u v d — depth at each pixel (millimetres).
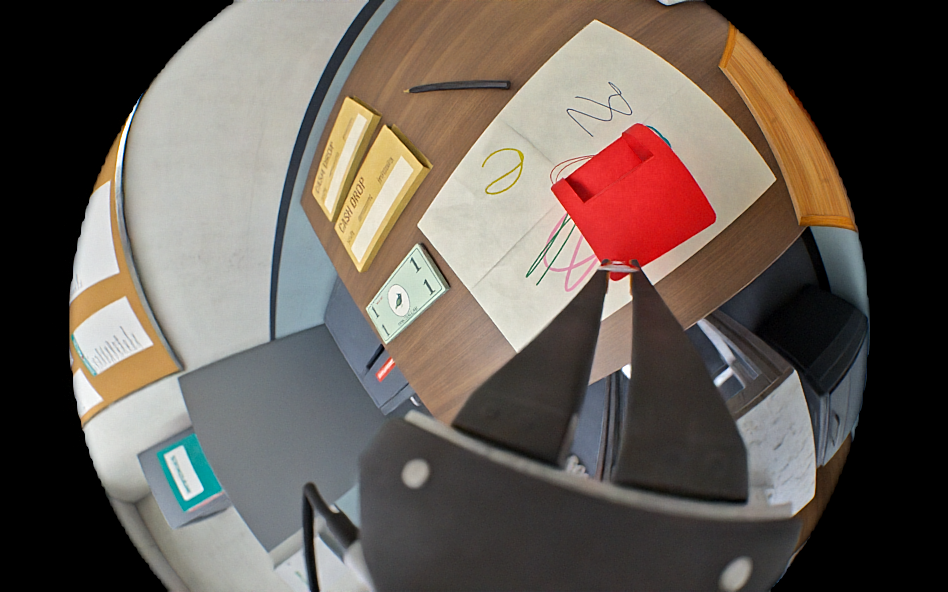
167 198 174
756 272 107
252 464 494
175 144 126
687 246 137
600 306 91
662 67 90
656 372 54
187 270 300
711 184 111
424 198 251
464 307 267
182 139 131
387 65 212
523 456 53
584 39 110
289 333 796
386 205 267
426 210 254
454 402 324
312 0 88
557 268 200
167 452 411
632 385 57
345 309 753
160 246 212
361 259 323
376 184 266
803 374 275
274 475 522
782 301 493
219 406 505
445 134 212
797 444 124
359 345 768
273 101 209
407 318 309
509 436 53
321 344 870
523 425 53
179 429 569
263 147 264
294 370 745
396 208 261
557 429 51
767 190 81
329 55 199
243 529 934
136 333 229
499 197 207
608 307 186
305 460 611
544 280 210
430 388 343
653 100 109
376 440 59
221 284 405
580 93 137
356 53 222
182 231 240
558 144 164
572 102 143
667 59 83
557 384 62
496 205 211
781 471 141
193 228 259
